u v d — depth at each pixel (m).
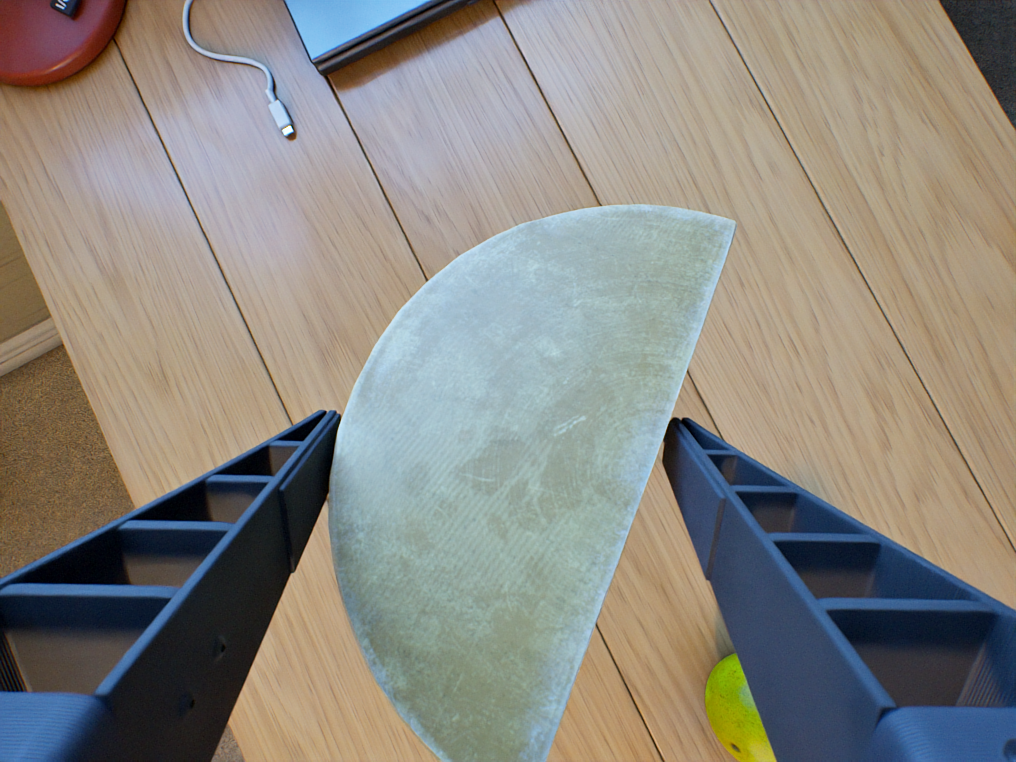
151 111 0.475
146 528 0.090
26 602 0.076
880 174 0.428
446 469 0.126
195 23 0.475
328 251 0.458
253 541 0.095
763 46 0.439
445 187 0.453
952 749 0.057
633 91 0.445
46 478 1.264
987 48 1.153
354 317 0.454
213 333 0.462
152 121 0.476
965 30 1.157
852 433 0.422
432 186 0.454
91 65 0.481
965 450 0.415
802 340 0.427
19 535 1.263
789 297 0.430
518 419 0.129
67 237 0.476
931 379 0.419
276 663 0.447
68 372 1.271
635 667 0.426
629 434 0.127
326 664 0.444
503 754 0.106
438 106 0.457
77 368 0.470
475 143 0.453
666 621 0.426
